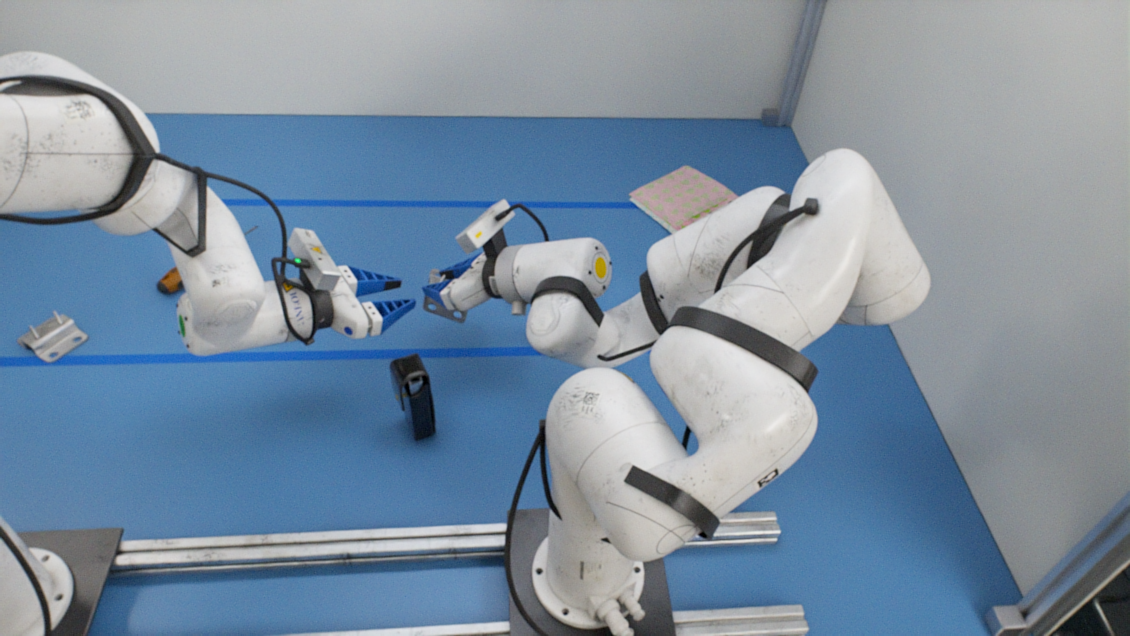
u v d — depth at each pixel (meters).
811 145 1.576
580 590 0.839
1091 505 0.851
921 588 0.965
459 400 1.119
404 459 1.045
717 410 0.639
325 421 1.080
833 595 0.951
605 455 0.655
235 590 0.909
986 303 1.024
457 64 1.548
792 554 0.985
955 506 1.049
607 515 0.644
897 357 1.232
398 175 1.476
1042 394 0.923
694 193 1.474
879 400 1.169
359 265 1.299
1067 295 0.879
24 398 1.075
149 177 0.630
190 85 1.531
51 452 1.019
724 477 0.622
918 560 0.991
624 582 0.859
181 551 0.911
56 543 0.896
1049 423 0.912
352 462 1.037
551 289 0.924
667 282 0.860
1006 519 0.993
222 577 0.919
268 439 1.054
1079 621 1.302
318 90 1.562
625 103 1.642
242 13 1.443
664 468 0.633
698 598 0.937
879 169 1.301
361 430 1.073
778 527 0.975
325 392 1.114
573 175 1.512
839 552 0.991
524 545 0.930
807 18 1.513
